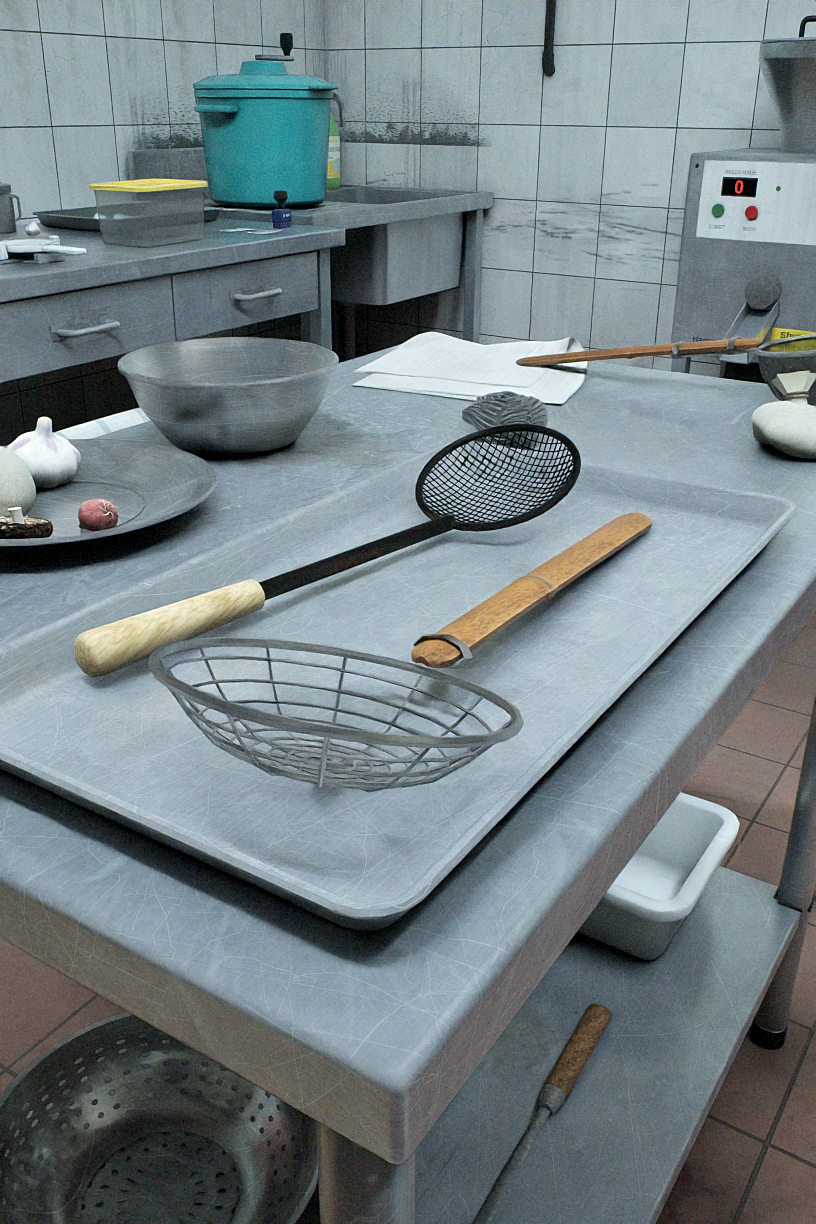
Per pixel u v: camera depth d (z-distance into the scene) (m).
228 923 0.390
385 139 3.387
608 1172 0.958
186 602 0.575
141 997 0.389
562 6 2.962
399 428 0.980
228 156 2.657
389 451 0.916
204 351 0.984
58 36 2.597
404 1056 0.336
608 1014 1.098
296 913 0.395
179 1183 0.932
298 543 0.701
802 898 1.266
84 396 2.917
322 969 0.370
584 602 0.640
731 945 1.217
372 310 3.633
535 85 3.077
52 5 2.564
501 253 3.311
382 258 2.950
